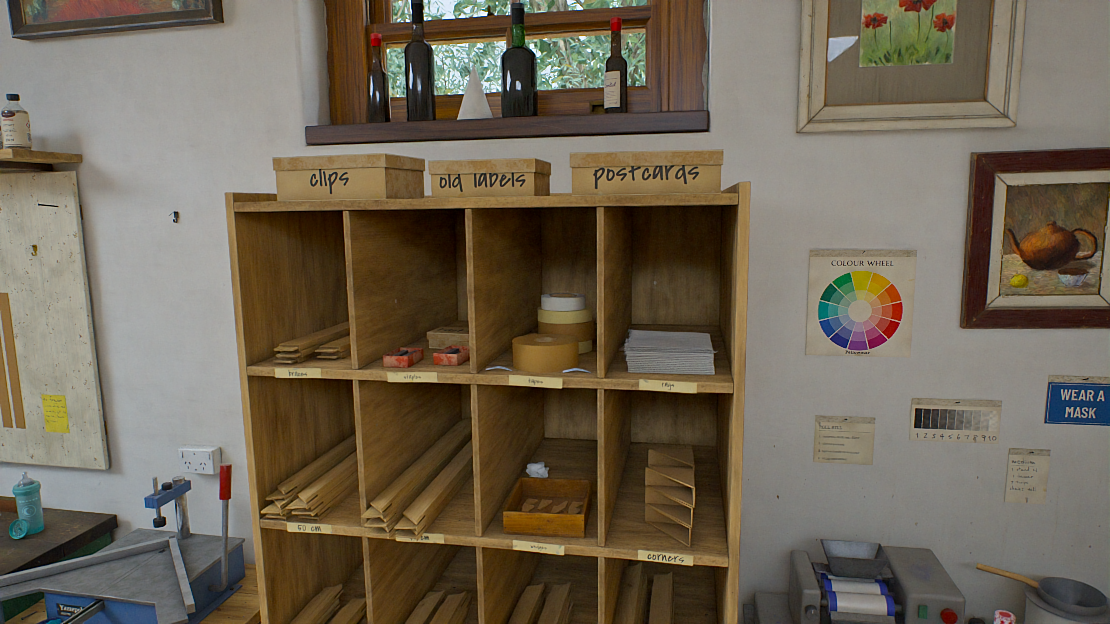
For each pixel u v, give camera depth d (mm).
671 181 1179
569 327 1362
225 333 1990
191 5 1831
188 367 2032
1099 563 1631
